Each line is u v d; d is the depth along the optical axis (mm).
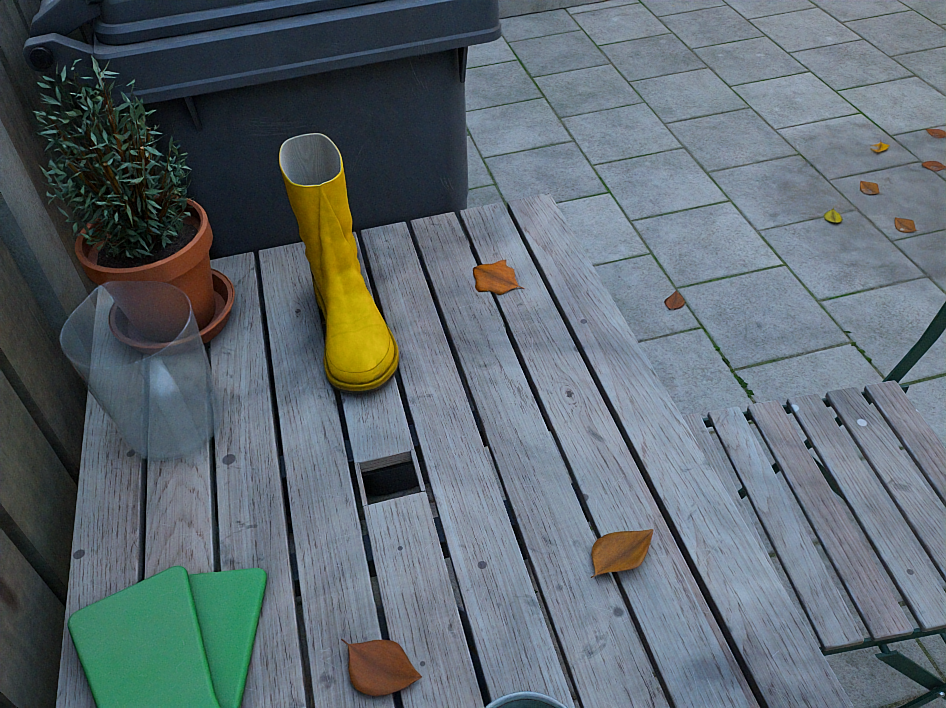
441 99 1111
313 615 706
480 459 814
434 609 704
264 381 908
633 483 783
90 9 930
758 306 2031
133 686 648
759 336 1957
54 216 1078
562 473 796
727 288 2085
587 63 2992
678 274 2134
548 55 3056
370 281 1048
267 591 725
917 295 2026
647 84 2857
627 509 763
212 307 967
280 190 1140
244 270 1050
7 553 737
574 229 2296
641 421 836
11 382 853
